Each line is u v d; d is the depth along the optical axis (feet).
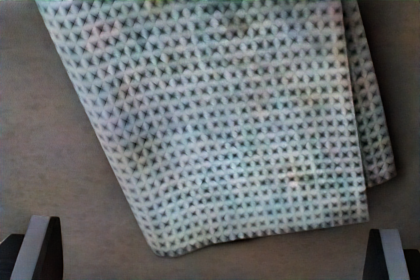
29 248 0.695
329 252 1.345
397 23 1.034
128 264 1.350
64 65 0.996
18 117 1.129
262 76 0.993
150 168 1.083
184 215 1.150
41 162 1.187
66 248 1.320
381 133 1.089
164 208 1.132
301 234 1.306
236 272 1.370
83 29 0.935
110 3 0.913
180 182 1.111
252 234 1.179
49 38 1.041
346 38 0.979
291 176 1.110
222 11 0.930
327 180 1.114
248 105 1.023
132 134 1.041
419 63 1.078
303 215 1.155
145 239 1.307
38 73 1.078
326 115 1.035
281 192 1.128
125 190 1.114
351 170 1.098
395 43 1.055
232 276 1.377
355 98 1.043
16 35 1.037
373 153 1.110
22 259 0.682
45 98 1.106
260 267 1.362
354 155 1.078
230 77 0.993
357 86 1.030
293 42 0.960
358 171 1.098
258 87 1.004
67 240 1.307
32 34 1.036
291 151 1.078
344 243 1.330
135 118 1.028
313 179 1.114
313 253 1.343
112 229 1.289
